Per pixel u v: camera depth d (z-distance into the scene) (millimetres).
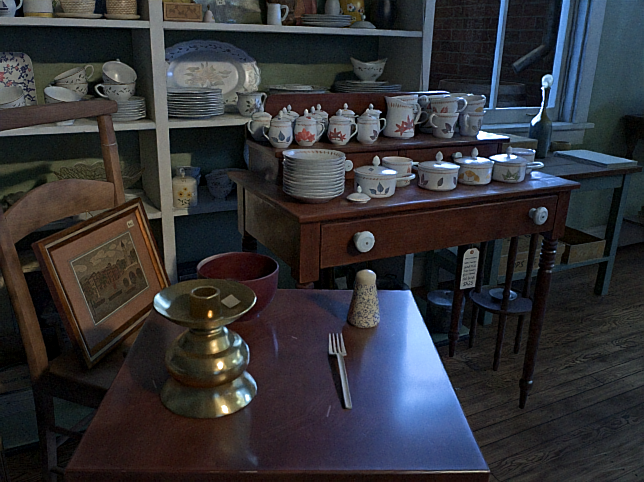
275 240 1396
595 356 2187
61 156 1890
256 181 1505
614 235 2631
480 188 1502
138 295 1421
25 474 1514
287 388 666
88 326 1242
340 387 671
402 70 2176
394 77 2228
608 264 2678
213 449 563
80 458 544
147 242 1483
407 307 879
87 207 1366
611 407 1875
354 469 542
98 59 1851
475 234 1496
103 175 1970
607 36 2861
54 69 1802
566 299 2679
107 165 1407
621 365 2128
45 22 1504
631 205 3377
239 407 623
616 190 2585
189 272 2202
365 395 657
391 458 558
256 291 782
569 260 2539
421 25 2042
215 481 537
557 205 1608
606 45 2877
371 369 710
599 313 2546
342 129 1507
